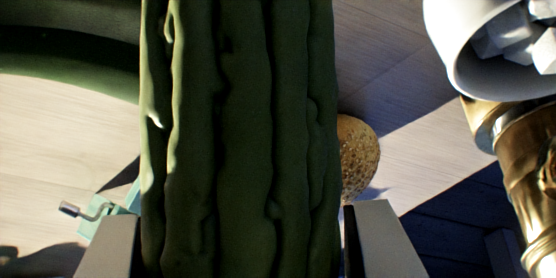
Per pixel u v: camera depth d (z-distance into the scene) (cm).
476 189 268.9
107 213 53.5
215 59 19.1
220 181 19.5
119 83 39.6
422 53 52.1
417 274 20.5
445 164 63.6
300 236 20.1
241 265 20.0
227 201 19.5
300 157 19.7
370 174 55.7
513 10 41.4
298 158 19.6
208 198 19.8
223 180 19.4
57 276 65.4
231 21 18.8
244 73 18.9
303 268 20.5
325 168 20.2
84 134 51.8
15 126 49.8
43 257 62.7
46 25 37.3
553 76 45.7
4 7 36.7
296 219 19.9
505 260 290.9
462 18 40.2
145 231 21.0
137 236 22.3
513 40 42.3
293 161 19.6
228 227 19.7
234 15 18.7
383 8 48.0
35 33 37.3
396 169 62.7
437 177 64.9
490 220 289.3
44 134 50.9
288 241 20.1
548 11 40.8
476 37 43.3
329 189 20.4
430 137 60.1
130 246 21.9
